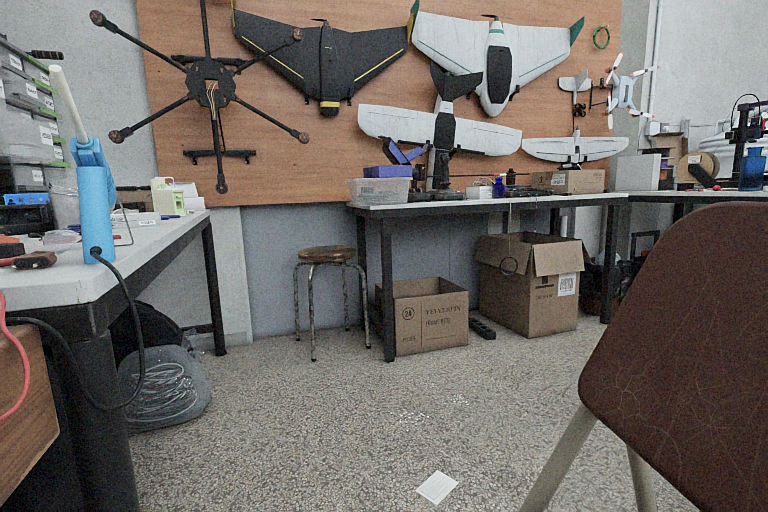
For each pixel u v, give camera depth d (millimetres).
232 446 1271
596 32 2425
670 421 310
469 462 1163
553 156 2412
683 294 345
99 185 485
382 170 1654
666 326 348
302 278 2211
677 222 385
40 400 343
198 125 1833
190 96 1668
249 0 1812
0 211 940
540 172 2288
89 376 399
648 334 361
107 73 1724
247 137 1908
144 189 1683
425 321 1908
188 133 1826
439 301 1912
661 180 2442
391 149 1660
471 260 2537
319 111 1992
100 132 1753
